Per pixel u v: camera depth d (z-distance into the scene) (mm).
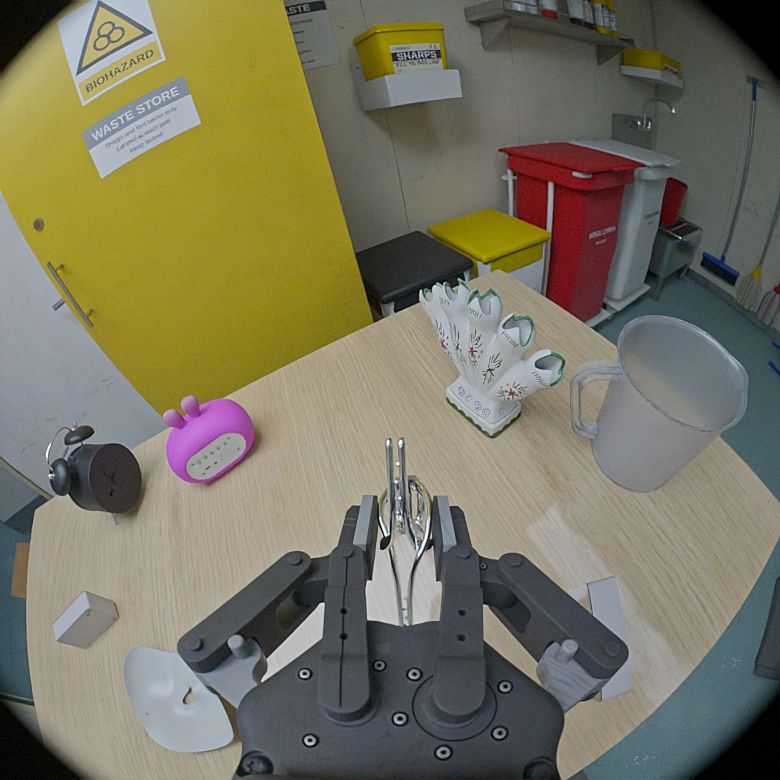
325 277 707
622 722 161
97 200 382
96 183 363
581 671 62
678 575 245
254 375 780
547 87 974
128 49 237
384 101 713
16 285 542
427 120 946
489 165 1158
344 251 687
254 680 66
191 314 613
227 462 453
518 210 1218
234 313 660
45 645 261
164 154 400
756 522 235
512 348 310
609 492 338
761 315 1162
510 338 303
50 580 355
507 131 1076
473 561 106
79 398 856
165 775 154
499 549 331
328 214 618
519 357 328
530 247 1031
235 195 511
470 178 1169
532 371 301
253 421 530
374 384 533
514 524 346
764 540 215
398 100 695
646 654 203
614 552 291
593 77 978
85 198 366
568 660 66
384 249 1112
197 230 518
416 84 677
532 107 1027
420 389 508
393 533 124
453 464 414
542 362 325
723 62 552
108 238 434
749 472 280
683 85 906
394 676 66
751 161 820
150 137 367
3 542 1238
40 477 903
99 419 943
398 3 603
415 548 130
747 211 1026
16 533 1288
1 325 561
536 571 98
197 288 587
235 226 549
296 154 511
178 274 550
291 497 424
